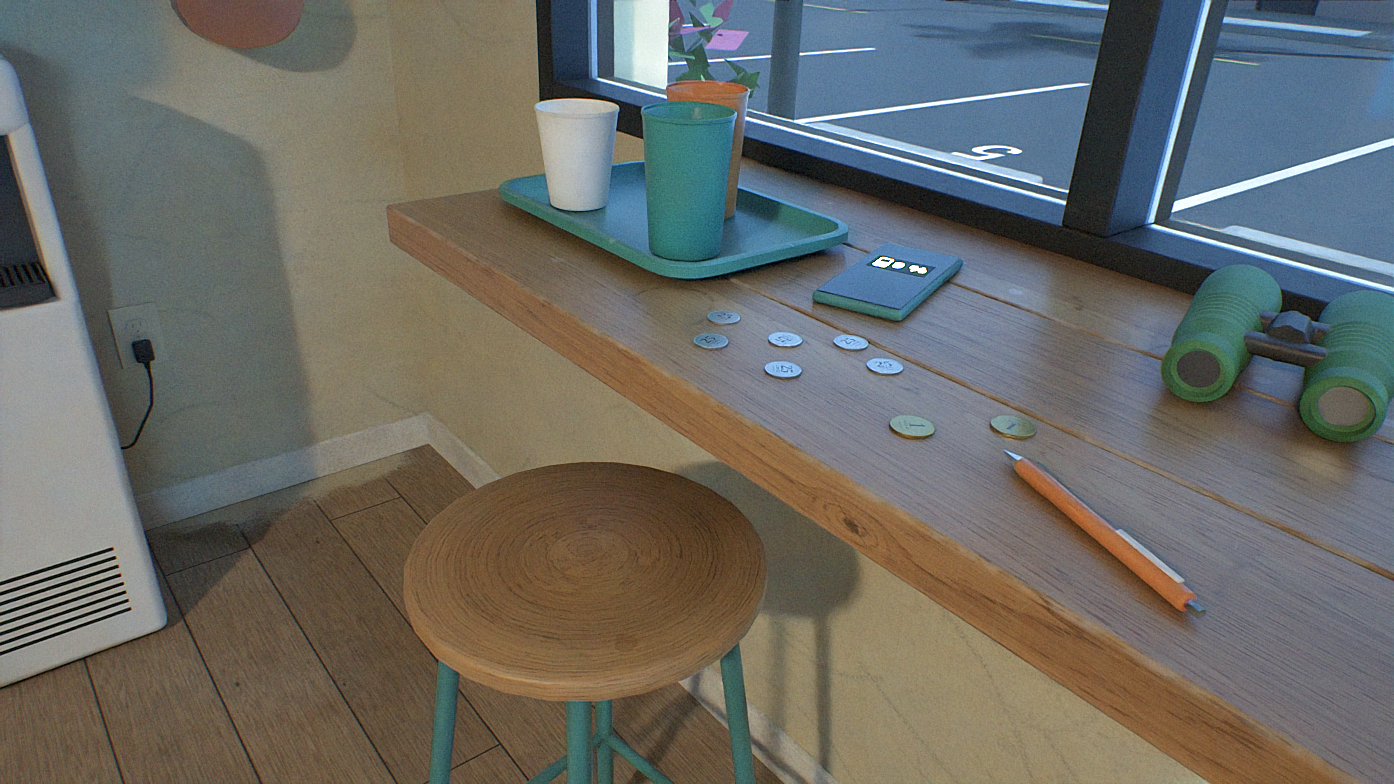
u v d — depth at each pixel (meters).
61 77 1.595
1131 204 0.829
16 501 1.448
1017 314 0.724
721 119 0.740
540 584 0.839
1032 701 1.032
